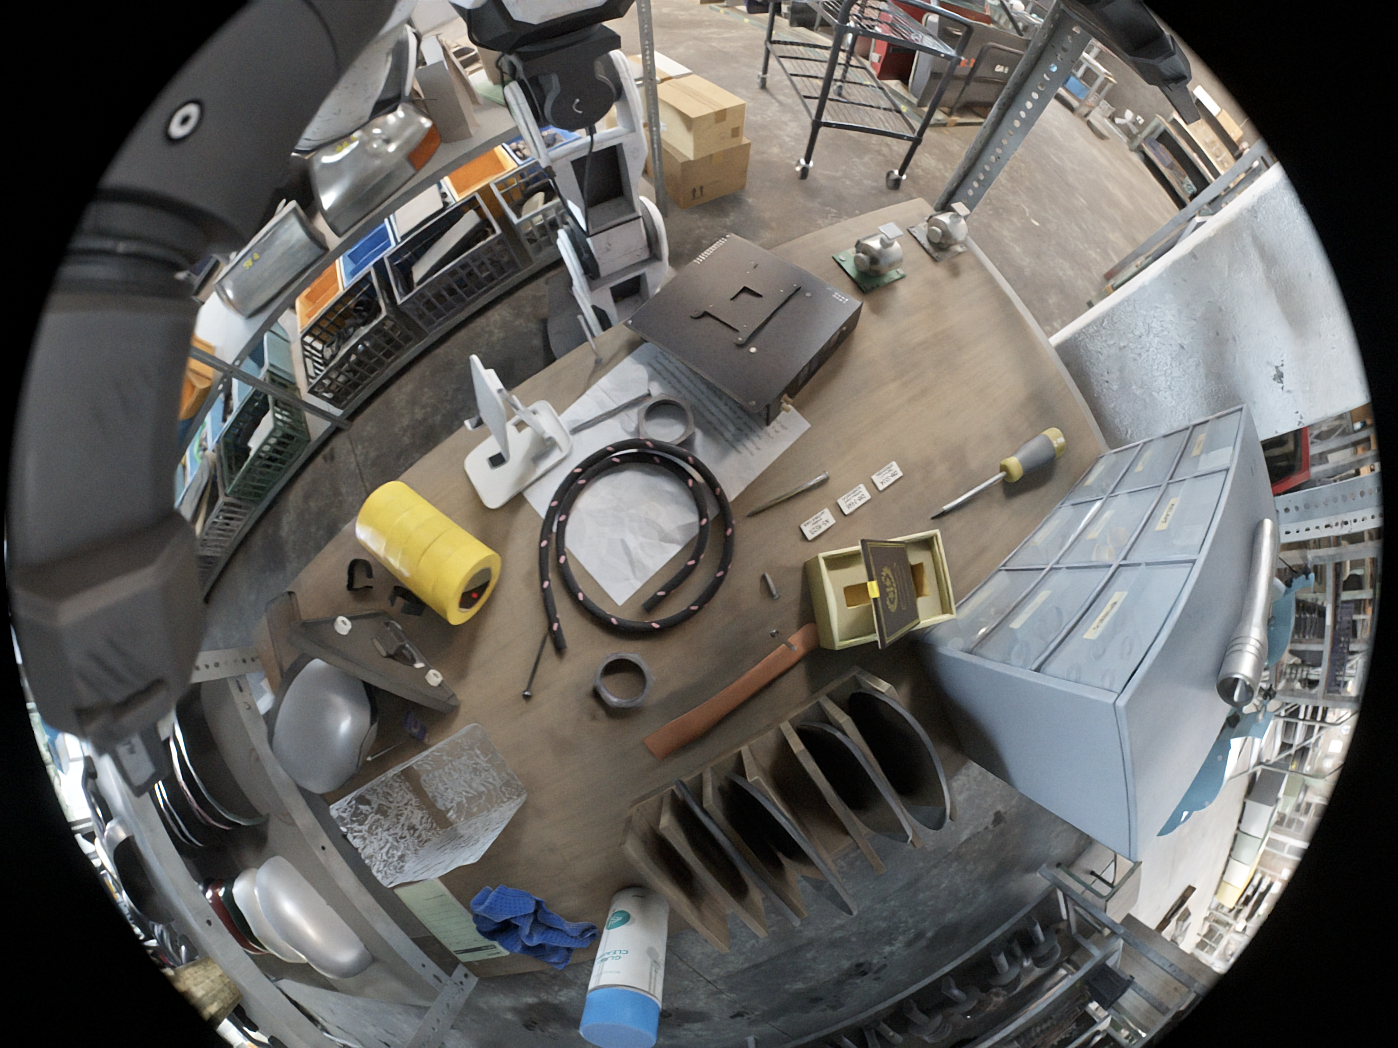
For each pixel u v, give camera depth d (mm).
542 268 1407
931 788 297
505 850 382
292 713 285
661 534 413
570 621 407
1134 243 1493
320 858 307
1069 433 424
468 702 399
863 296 438
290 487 1339
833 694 382
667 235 1416
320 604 408
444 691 386
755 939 1174
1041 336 456
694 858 301
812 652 403
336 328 1231
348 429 1353
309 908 262
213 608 1288
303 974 264
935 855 1199
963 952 1125
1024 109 231
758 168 1456
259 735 337
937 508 415
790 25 1504
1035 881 1157
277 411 1074
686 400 425
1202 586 139
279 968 256
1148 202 1585
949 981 916
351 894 308
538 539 414
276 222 528
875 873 1199
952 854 1197
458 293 1206
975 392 427
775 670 394
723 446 421
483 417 358
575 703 399
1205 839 1040
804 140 1481
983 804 1216
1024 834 1192
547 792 390
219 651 331
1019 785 283
